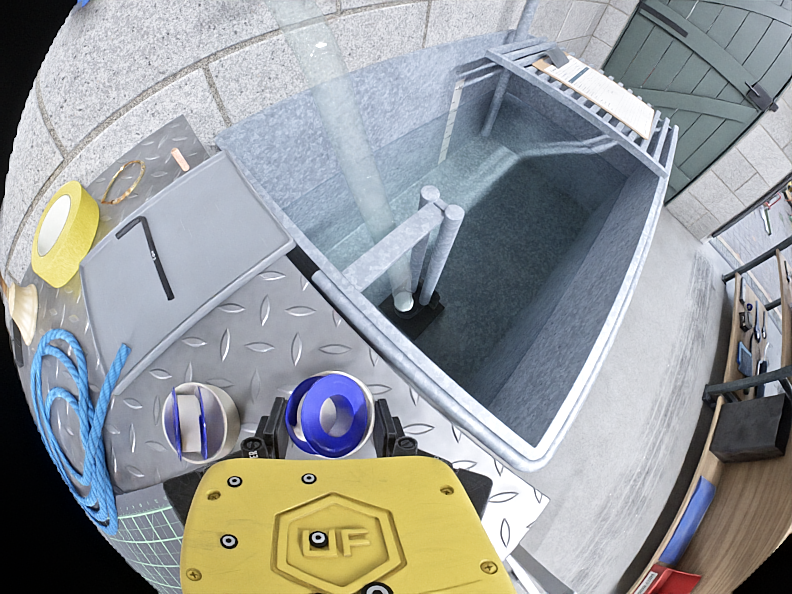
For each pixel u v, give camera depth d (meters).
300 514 0.062
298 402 0.144
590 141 0.840
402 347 0.251
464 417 0.233
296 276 0.213
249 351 0.178
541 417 0.266
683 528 0.643
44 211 0.126
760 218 2.284
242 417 0.156
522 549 0.399
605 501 0.824
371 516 0.068
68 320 0.130
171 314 0.170
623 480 0.873
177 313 0.172
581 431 0.959
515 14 0.712
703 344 1.270
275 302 0.200
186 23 0.199
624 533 0.750
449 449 0.176
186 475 0.072
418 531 0.065
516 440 0.228
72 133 0.141
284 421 0.133
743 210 1.333
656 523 0.770
